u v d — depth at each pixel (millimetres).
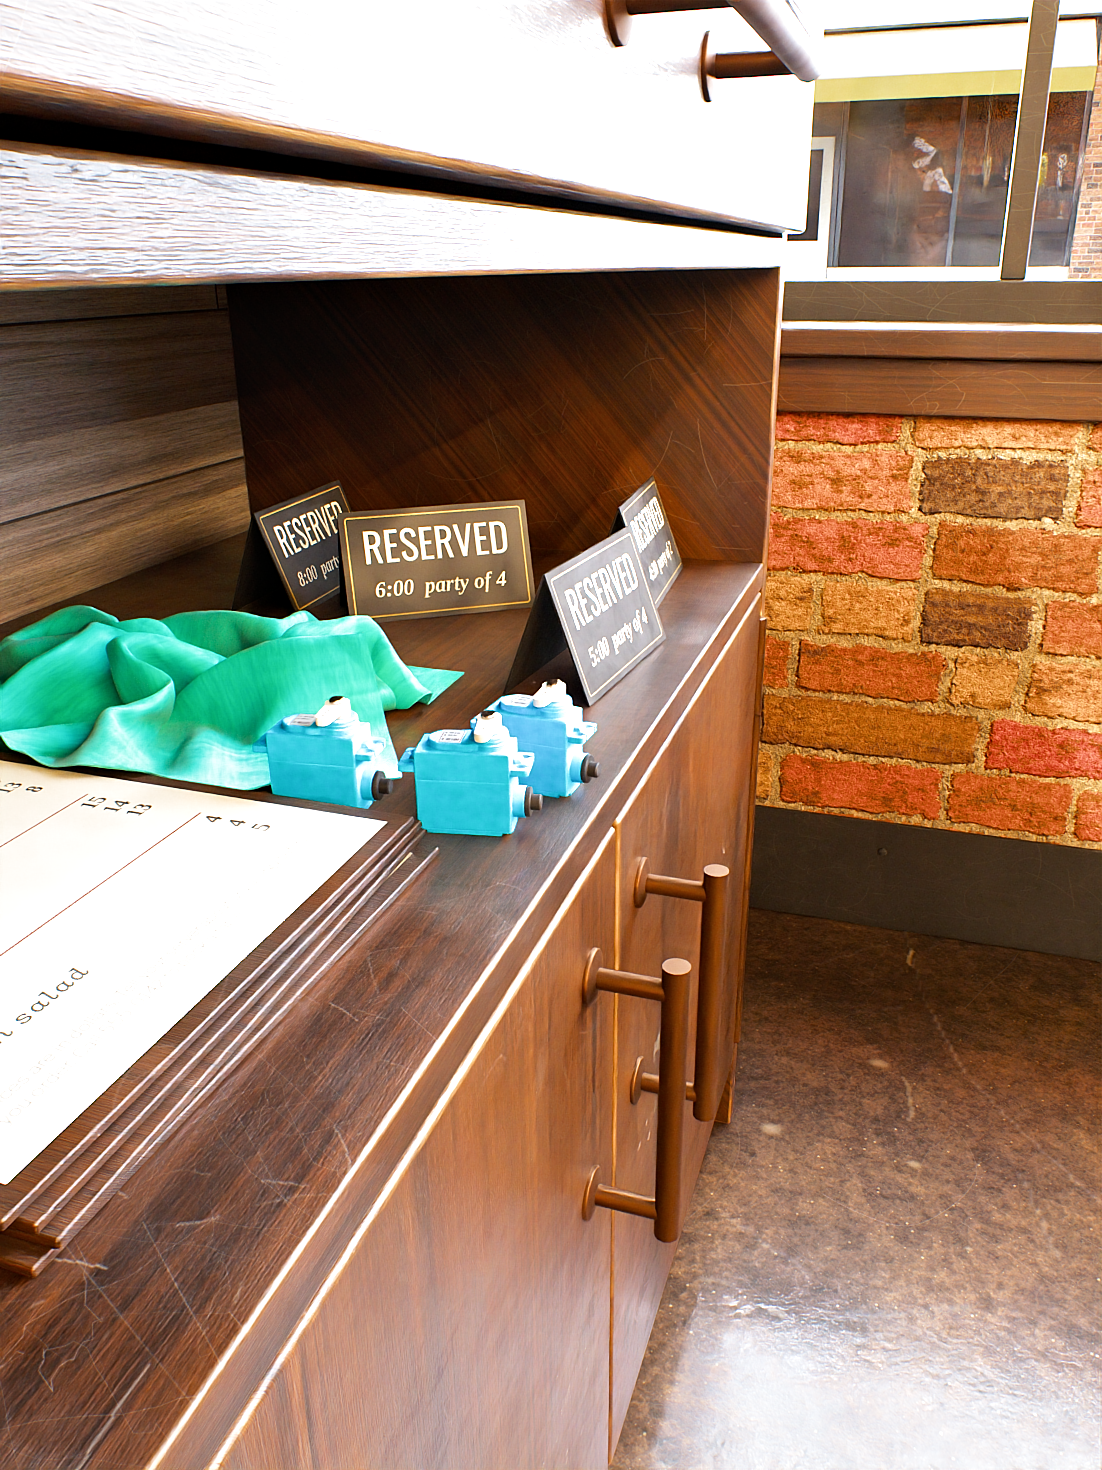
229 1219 284
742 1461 799
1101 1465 790
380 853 432
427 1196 352
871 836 1403
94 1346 250
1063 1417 825
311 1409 290
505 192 446
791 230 749
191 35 163
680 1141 531
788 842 1443
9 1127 292
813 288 1320
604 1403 667
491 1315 430
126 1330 254
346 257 243
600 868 512
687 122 446
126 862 423
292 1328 275
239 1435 256
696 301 845
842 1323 904
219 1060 331
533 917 424
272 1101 324
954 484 1227
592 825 490
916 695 1325
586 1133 545
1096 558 1207
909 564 1273
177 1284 265
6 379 752
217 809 464
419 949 396
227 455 998
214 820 455
